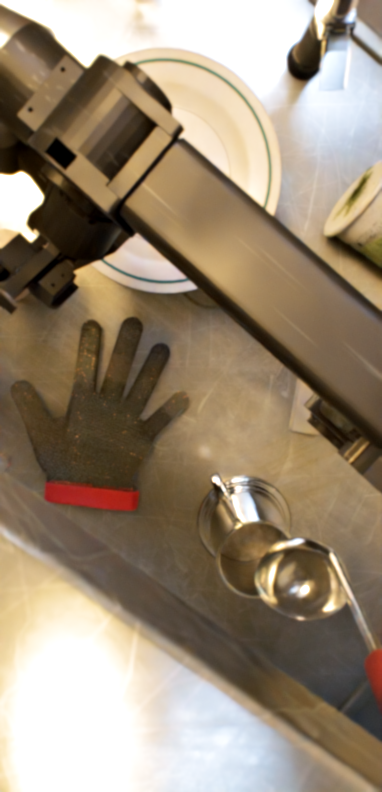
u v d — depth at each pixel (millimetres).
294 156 771
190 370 808
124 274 716
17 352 799
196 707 158
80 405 791
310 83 759
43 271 532
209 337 802
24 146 501
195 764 160
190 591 855
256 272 361
